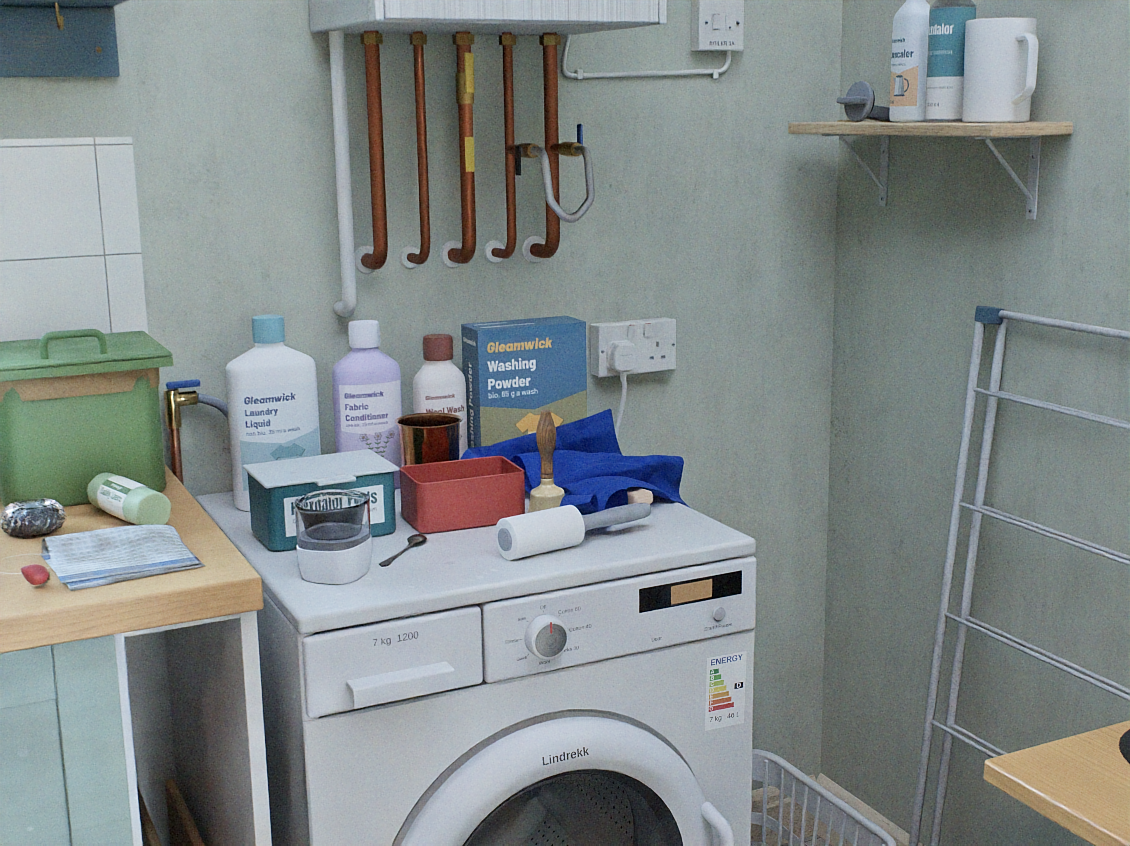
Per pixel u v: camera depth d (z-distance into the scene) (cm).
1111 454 196.3
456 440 195.3
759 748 262.7
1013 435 213.2
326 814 158.9
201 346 202.2
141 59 191.1
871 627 250.8
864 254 240.9
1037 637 213.4
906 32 210.8
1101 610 201.1
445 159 213.0
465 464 191.8
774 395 248.5
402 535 181.4
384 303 213.2
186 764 197.7
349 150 206.2
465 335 208.1
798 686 263.9
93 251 192.4
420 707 161.5
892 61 214.9
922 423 232.0
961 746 232.1
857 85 222.7
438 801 162.2
